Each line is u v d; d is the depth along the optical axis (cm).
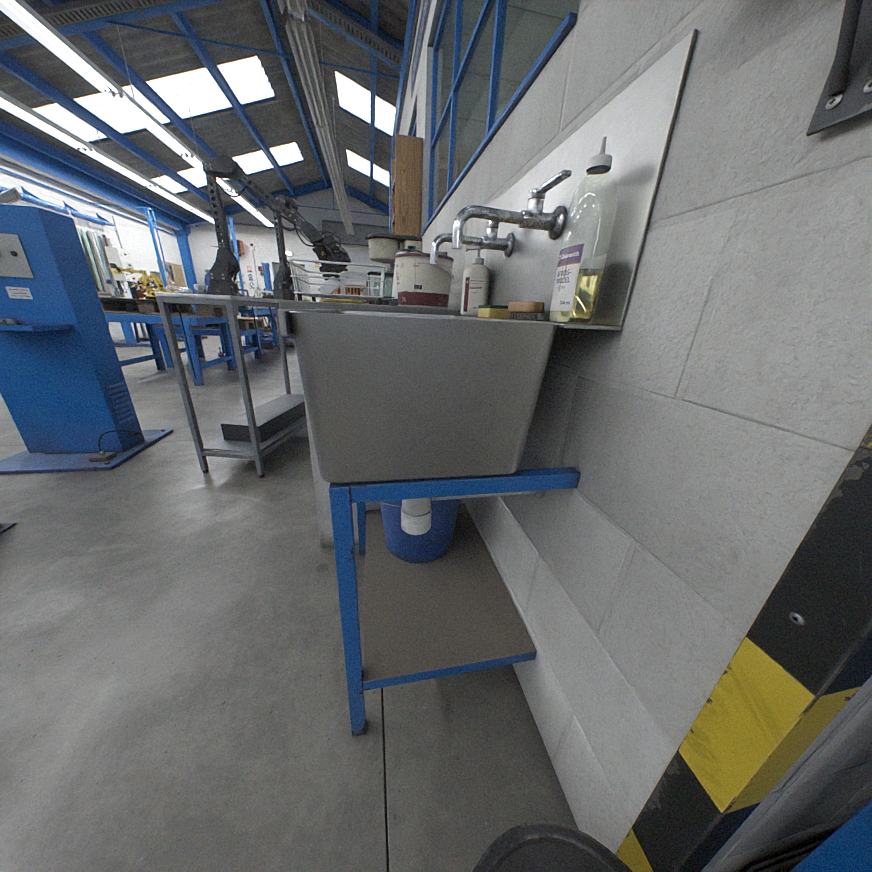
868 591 22.8
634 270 41.9
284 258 200.4
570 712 60.4
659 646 40.6
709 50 32.6
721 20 31.4
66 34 341.5
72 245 160.4
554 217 56.5
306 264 1029.9
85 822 57.0
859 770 39.5
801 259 26.2
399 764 66.3
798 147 26.2
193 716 72.2
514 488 53.1
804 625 26.3
